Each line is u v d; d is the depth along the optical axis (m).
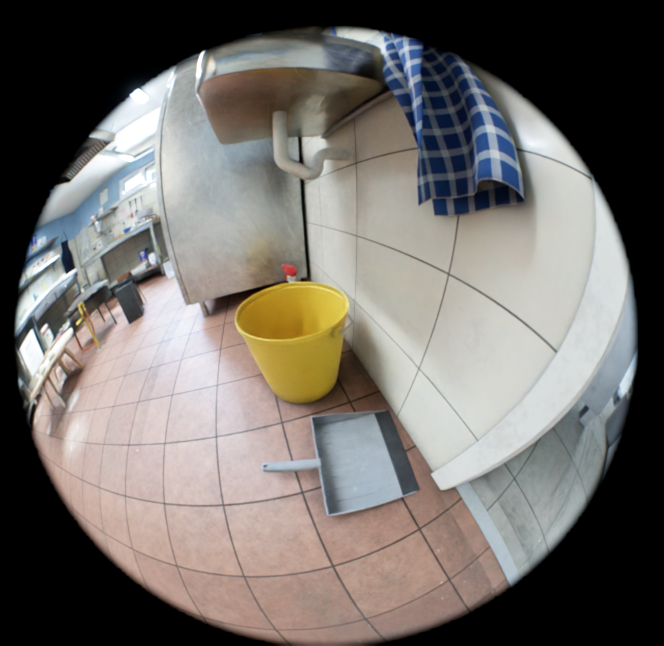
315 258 0.875
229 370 0.647
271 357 0.400
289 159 0.291
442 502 0.280
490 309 0.188
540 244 0.094
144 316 1.068
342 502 0.319
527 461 0.267
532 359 0.135
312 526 0.276
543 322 0.115
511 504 0.192
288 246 0.898
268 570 0.173
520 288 0.137
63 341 0.360
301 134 0.358
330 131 0.345
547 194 0.055
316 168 0.320
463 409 0.258
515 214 0.108
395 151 0.224
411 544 0.213
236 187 0.635
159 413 0.475
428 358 0.332
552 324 0.103
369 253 0.436
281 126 0.230
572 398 0.071
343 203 0.472
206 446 0.415
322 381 0.496
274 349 0.379
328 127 0.316
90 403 0.411
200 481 0.331
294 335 0.668
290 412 0.518
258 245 0.842
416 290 0.322
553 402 0.097
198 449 0.404
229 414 0.505
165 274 2.045
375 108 0.187
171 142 0.336
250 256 0.860
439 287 0.267
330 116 0.248
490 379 0.202
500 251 0.149
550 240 0.079
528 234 0.104
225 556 0.181
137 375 0.604
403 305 0.371
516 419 0.151
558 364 0.094
